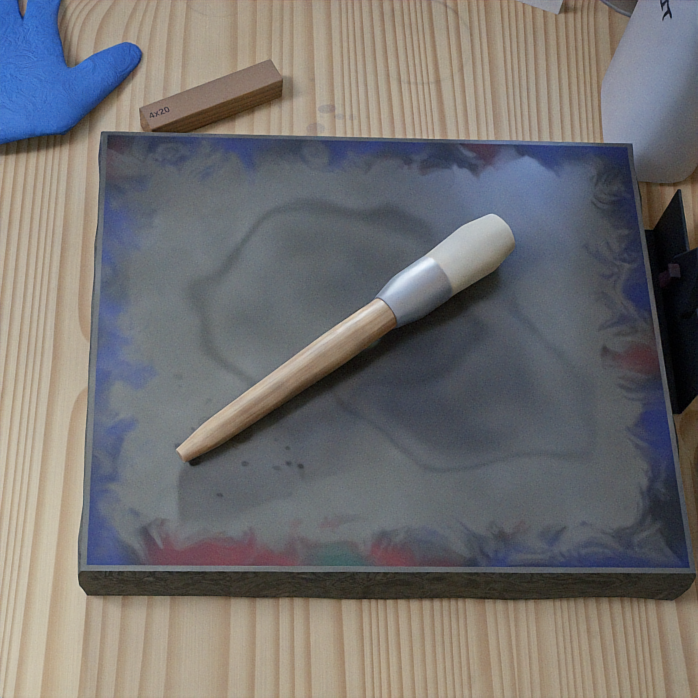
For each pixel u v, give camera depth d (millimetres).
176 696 622
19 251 718
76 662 626
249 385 642
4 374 686
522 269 679
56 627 632
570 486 629
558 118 776
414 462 630
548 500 626
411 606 647
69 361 692
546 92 784
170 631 635
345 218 685
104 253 668
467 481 628
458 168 702
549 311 669
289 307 661
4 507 656
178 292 661
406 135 765
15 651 626
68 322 701
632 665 641
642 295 676
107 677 624
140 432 628
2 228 723
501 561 612
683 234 695
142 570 600
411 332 659
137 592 630
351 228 683
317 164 698
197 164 694
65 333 698
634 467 636
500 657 639
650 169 744
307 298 664
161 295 660
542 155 709
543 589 630
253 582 615
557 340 662
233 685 626
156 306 657
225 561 604
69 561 646
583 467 634
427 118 771
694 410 701
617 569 613
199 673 627
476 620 646
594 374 655
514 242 659
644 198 756
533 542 617
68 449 671
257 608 642
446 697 629
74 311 704
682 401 692
